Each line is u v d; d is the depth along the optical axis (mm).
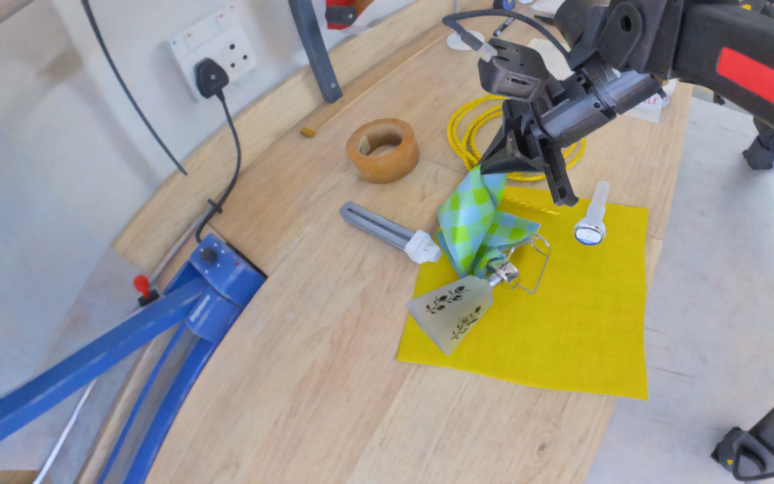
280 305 348
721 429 341
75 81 165
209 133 423
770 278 502
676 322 447
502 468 266
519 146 306
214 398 239
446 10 902
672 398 372
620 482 296
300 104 570
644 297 415
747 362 405
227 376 265
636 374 347
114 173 258
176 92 342
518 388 329
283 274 377
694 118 776
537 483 257
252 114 472
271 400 265
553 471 268
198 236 348
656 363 405
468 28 877
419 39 821
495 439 287
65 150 167
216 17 338
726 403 366
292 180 484
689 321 449
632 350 366
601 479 299
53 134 144
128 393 181
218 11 340
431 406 303
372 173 480
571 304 403
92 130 210
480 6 974
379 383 310
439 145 568
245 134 470
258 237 406
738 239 552
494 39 262
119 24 209
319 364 310
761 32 157
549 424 304
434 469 255
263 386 273
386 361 329
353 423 273
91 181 217
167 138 346
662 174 567
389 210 470
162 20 277
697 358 411
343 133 568
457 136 587
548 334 374
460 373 333
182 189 369
